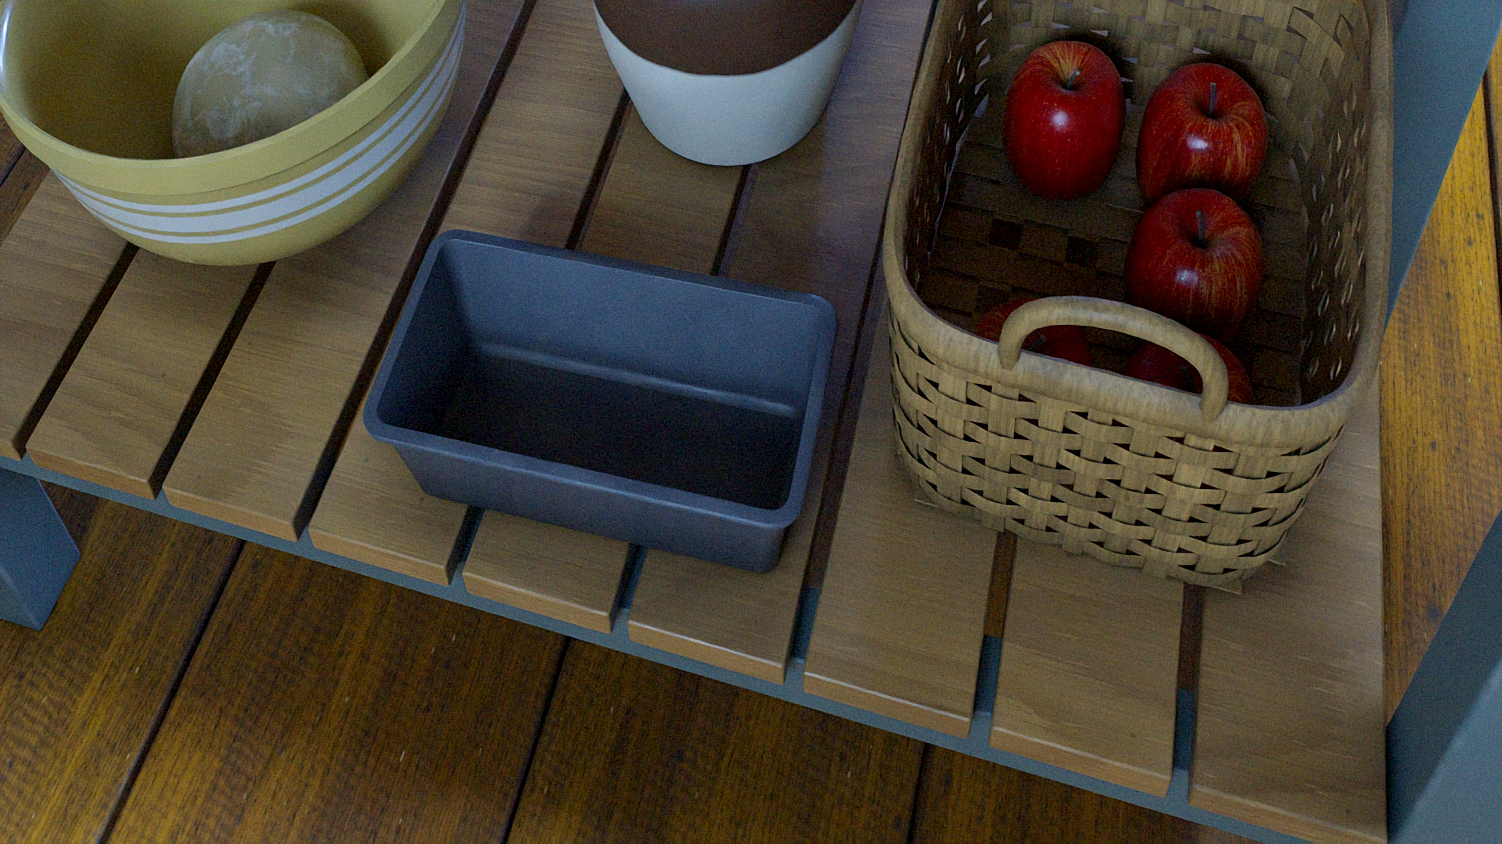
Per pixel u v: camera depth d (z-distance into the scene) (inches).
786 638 30.35
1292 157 36.26
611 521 31.21
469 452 30.27
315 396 35.05
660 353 33.73
